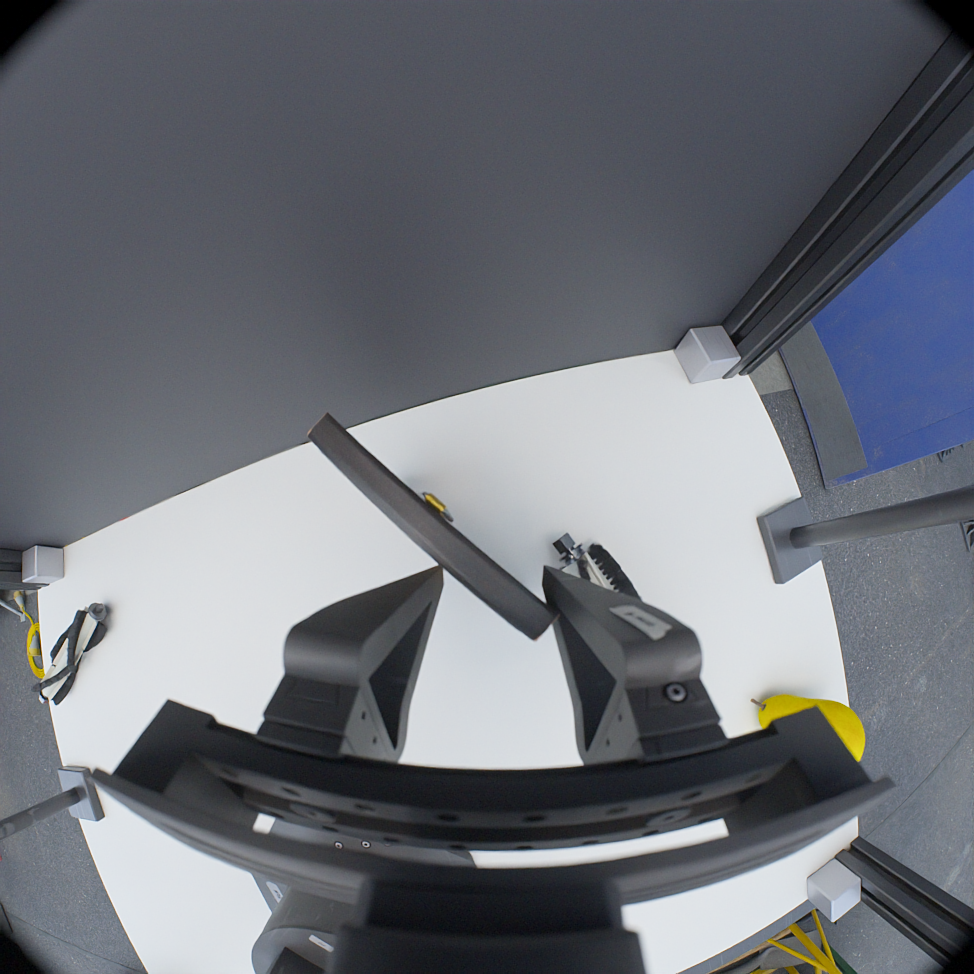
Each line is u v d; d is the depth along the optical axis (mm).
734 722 205
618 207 126
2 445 97
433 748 206
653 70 63
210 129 53
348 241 113
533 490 248
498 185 107
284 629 224
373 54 51
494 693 216
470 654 223
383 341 182
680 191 117
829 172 97
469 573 119
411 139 80
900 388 706
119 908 132
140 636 216
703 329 243
